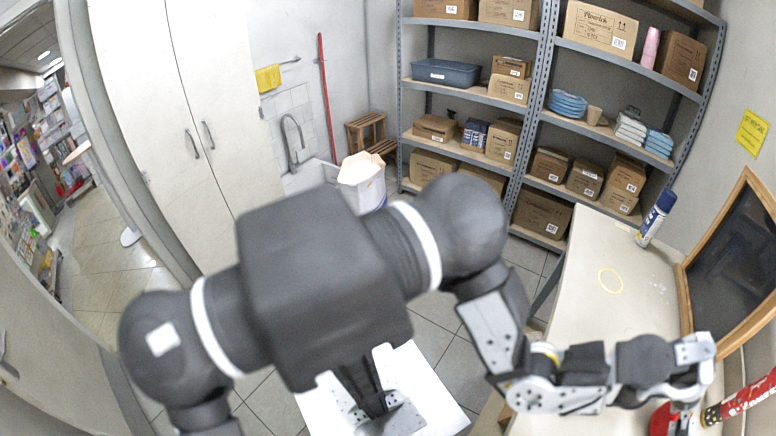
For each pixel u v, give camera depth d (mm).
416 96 2152
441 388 762
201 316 164
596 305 498
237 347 169
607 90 1272
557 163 1426
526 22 1088
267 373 1181
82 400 421
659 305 468
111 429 472
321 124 2089
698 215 678
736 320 234
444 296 1559
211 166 1018
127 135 633
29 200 1348
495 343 265
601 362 217
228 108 978
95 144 727
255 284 159
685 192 824
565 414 216
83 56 489
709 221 589
